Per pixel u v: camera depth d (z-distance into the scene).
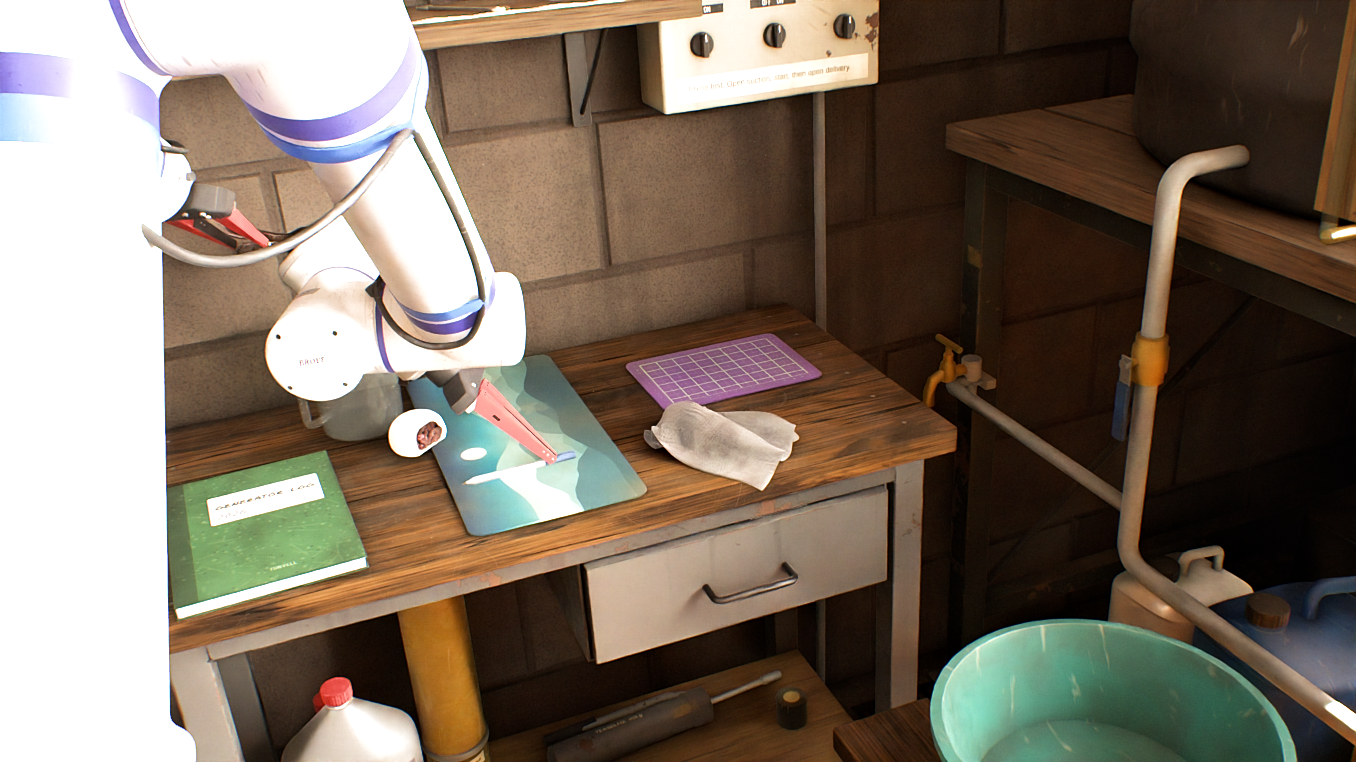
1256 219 1.379
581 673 2.106
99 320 0.672
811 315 1.994
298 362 1.196
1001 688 1.307
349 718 1.534
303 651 1.888
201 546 1.335
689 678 2.204
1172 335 2.315
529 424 1.471
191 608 1.238
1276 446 2.554
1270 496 2.611
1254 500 2.596
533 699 2.090
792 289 1.961
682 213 1.836
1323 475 2.650
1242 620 1.825
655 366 1.732
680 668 2.187
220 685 1.330
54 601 0.642
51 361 0.653
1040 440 1.734
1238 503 2.580
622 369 1.739
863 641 2.329
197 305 1.625
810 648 2.286
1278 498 2.493
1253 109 1.373
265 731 1.807
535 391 1.679
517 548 1.345
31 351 0.649
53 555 0.644
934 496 2.251
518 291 1.268
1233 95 1.388
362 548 1.310
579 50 1.673
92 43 0.685
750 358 1.737
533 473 1.465
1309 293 1.327
